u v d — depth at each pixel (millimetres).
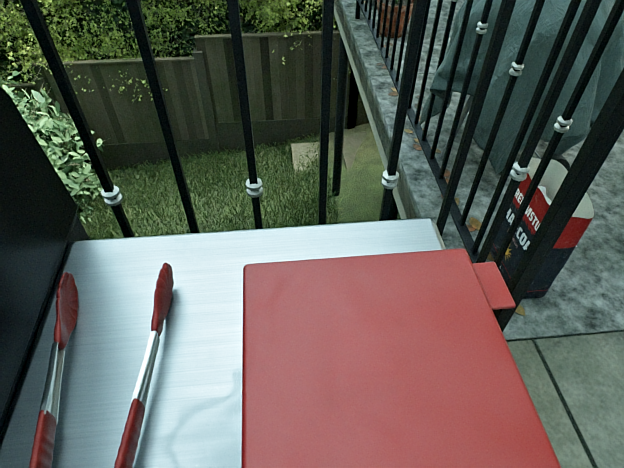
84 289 327
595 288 1423
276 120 5676
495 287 240
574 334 1314
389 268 244
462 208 1666
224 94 5353
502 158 1627
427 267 245
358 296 232
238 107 5502
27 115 4291
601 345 1287
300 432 185
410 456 179
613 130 732
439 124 1549
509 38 1338
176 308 317
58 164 4560
